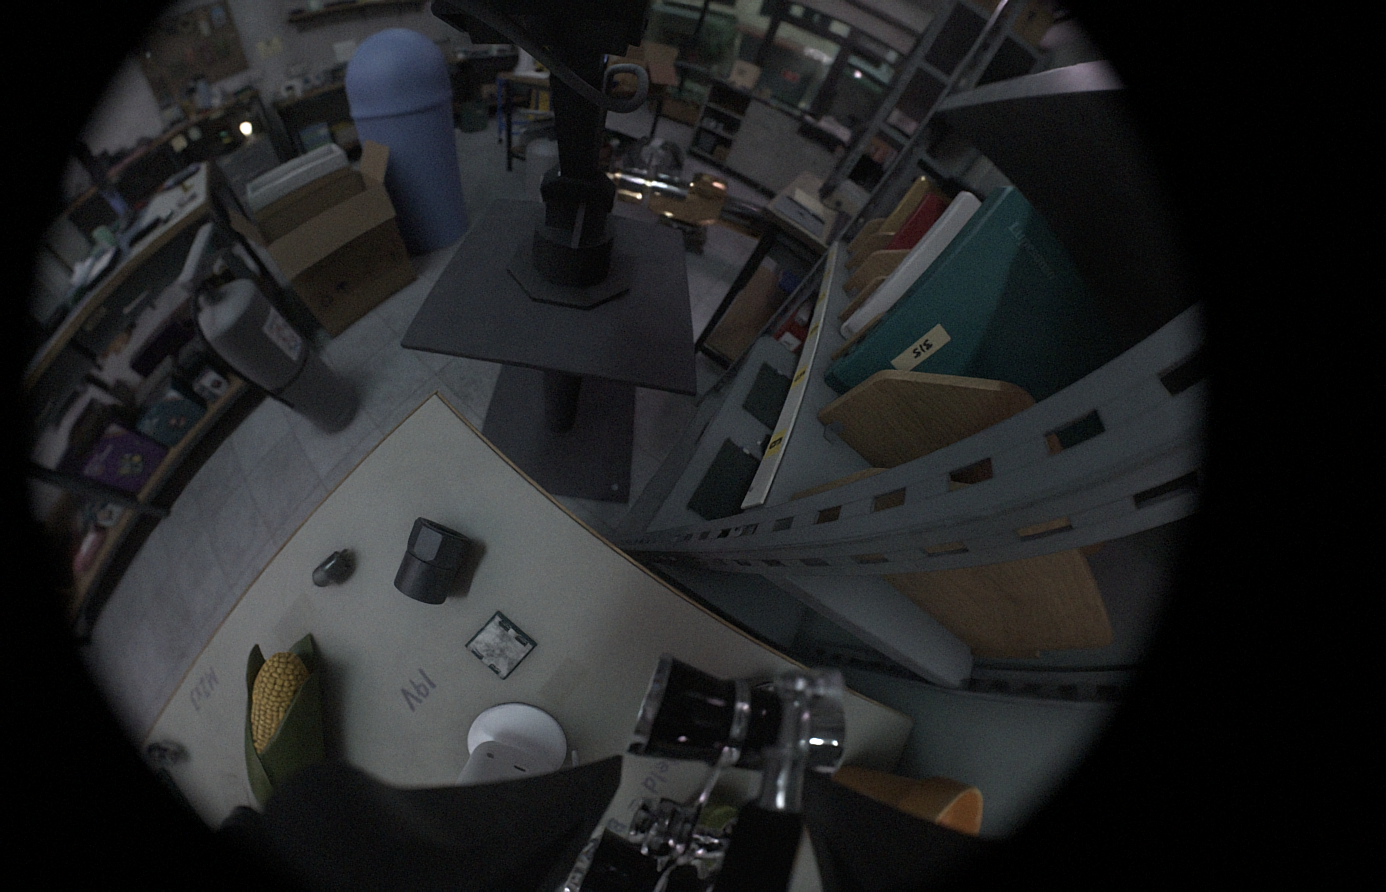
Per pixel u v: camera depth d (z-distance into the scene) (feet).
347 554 0.587
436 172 3.527
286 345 1.865
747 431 2.139
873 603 0.585
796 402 0.877
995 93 0.300
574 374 1.304
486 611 0.616
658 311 1.556
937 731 0.422
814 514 0.466
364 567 0.586
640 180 5.028
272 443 2.559
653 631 0.662
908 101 3.164
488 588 0.644
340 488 0.660
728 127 9.003
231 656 0.321
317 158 2.790
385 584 0.583
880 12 4.396
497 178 6.129
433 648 0.539
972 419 0.484
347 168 2.911
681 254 1.869
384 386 3.282
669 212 5.375
